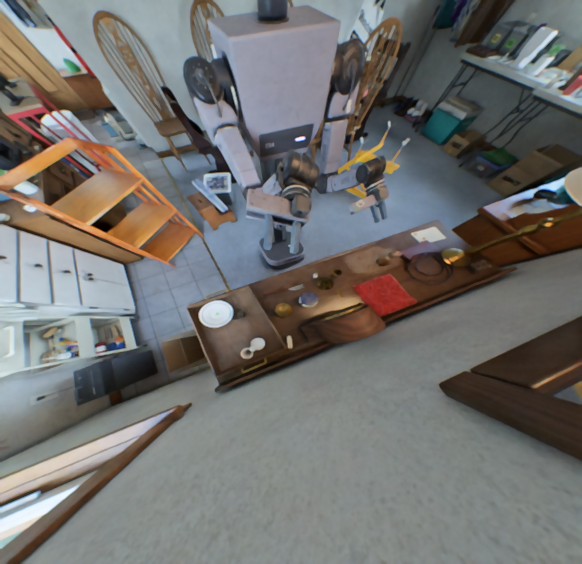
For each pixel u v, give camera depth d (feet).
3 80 4.270
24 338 3.235
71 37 4.364
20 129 4.603
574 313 0.819
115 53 4.794
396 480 0.415
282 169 0.912
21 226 3.311
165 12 4.492
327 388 0.991
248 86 1.229
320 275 2.239
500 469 0.365
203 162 7.397
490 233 2.721
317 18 1.096
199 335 1.862
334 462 0.521
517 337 0.799
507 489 0.332
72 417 3.226
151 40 4.802
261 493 0.510
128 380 3.554
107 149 2.905
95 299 3.795
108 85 5.263
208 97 1.234
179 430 1.181
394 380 0.825
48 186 3.780
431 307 1.954
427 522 0.328
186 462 0.795
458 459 0.411
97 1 4.069
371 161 1.484
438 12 5.791
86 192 3.331
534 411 0.399
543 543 0.262
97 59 4.783
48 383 3.191
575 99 4.408
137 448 1.066
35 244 3.313
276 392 1.207
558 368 0.493
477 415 0.500
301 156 0.859
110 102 8.718
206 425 1.102
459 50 6.564
